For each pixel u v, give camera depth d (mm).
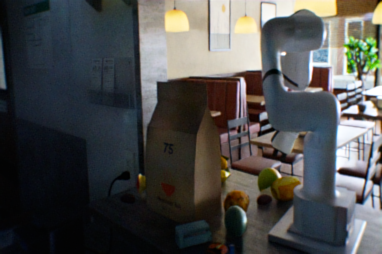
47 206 2000
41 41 1809
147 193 1037
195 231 838
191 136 908
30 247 1102
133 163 1307
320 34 893
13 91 2220
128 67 1265
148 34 1226
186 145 917
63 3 1589
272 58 856
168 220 972
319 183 818
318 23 893
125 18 1252
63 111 1714
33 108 2001
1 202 2857
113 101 1364
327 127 798
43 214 1244
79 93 1571
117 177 1299
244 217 863
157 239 875
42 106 1900
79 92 1570
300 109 797
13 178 2506
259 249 816
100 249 1312
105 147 1455
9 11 2114
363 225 873
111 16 1316
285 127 815
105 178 1484
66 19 1585
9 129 2494
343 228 784
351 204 816
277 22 902
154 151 997
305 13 933
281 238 830
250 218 968
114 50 1327
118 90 1330
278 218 962
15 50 2112
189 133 913
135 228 934
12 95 2217
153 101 1266
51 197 1941
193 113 938
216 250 798
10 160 2557
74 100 1609
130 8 1224
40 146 1977
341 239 790
